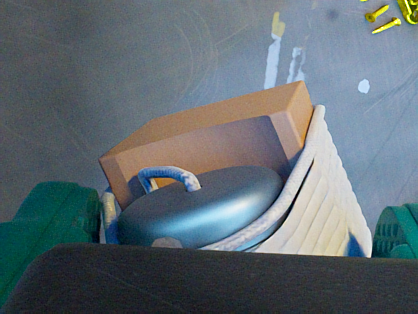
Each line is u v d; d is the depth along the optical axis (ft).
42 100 0.811
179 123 0.528
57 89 0.822
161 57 0.917
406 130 1.304
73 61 0.831
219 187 0.420
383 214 0.481
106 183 0.888
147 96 0.912
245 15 1.003
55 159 0.834
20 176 0.805
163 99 0.930
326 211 0.461
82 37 0.835
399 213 0.453
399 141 1.295
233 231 0.393
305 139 0.480
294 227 0.417
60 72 0.822
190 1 0.935
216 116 0.515
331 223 0.463
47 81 0.812
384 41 1.221
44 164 0.824
